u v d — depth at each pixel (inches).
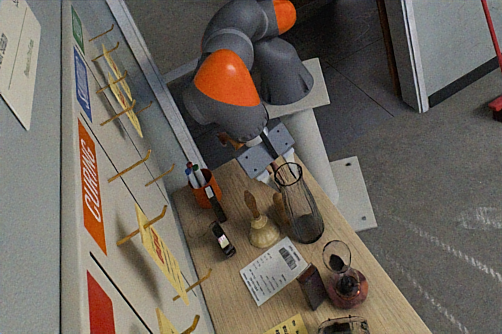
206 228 47.16
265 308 38.29
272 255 42.21
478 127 94.53
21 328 11.26
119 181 25.96
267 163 40.39
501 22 103.90
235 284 40.92
